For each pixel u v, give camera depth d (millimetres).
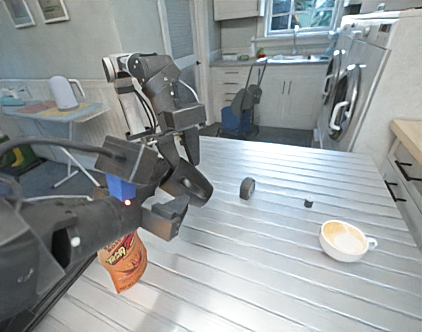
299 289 457
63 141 177
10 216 152
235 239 578
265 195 717
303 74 2463
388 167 944
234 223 626
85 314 451
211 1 2619
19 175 2450
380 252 519
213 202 709
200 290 473
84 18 1397
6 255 137
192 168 424
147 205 724
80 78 1721
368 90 902
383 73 833
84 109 1550
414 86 817
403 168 833
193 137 444
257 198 709
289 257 526
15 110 1690
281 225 606
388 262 491
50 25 1545
